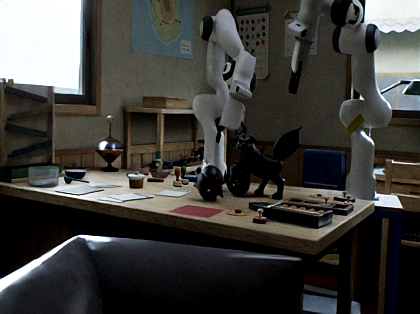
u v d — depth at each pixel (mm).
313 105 3941
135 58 3186
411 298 3633
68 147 2735
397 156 3631
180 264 1388
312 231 1550
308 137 3978
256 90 4192
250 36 4185
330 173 3574
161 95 3461
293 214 1629
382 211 2365
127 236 1905
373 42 2272
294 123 4033
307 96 3963
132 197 1958
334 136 3868
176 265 1386
